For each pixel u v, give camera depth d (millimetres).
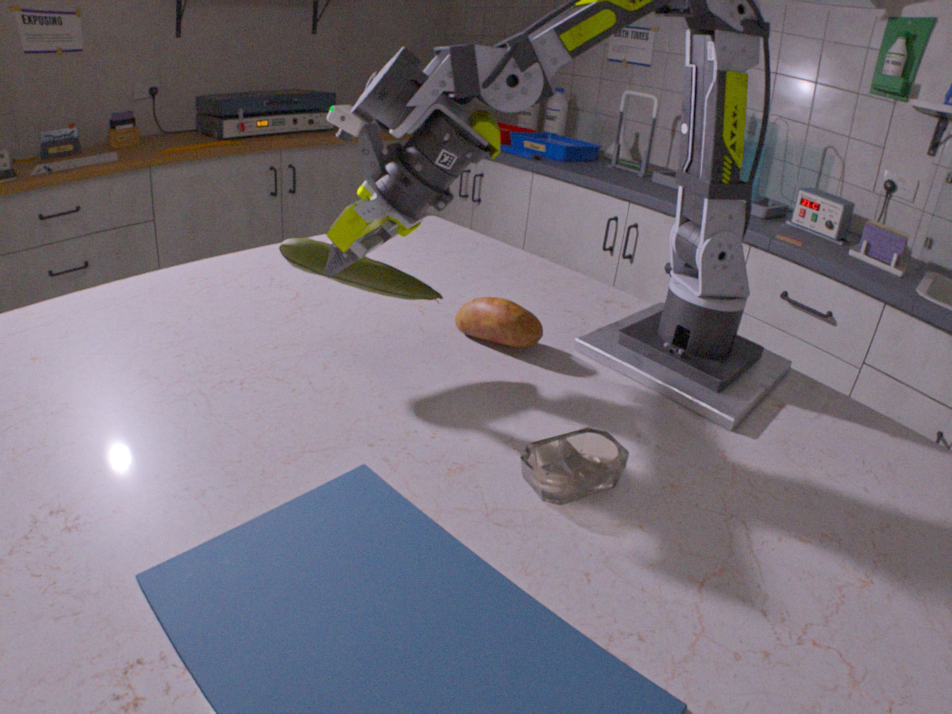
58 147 1629
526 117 2274
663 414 563
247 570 343
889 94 1324
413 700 278
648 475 476
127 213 1612
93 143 1866
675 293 618
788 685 291
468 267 882
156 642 287
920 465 506
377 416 519
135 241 1672
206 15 1927
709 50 475
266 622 311
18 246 1395
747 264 1348
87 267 1560
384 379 576
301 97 1937
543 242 1874
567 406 562
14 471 386
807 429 557
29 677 248
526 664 305
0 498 358
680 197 588
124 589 315
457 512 421
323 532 382
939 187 1298
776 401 604
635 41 1954
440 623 327
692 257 581
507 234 1993
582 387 596
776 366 650
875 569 377
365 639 311
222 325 647
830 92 1470
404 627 321
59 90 1679
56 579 308
